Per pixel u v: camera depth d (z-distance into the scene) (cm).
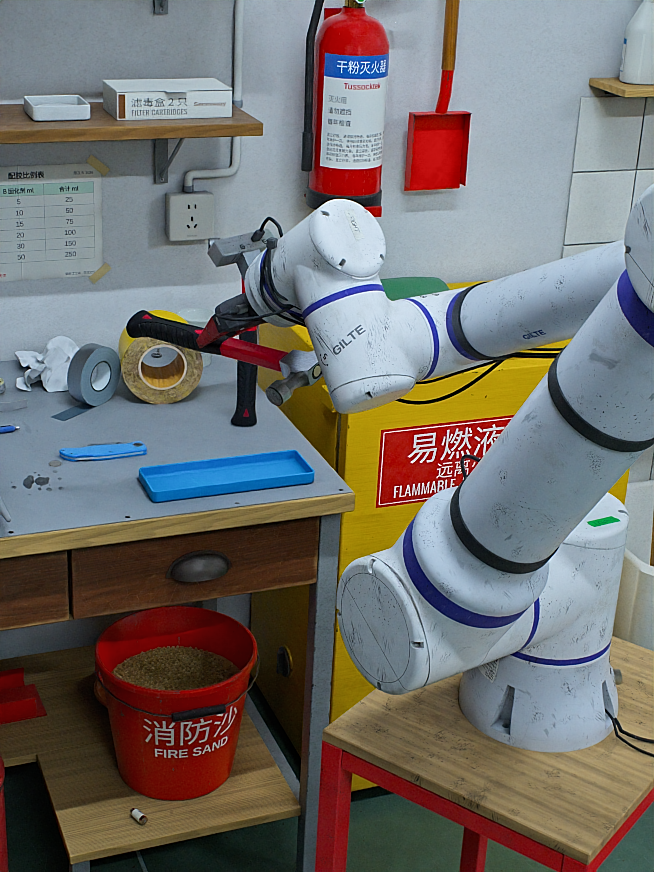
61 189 252.8
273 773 253.0
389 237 281.0
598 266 142.6
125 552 209.3
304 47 259.1
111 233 259.6
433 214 282.6
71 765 252.3
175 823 239.2
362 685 261.6
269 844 261.4
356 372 158.7
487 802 160.4
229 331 175.7
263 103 260.5
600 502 168.4
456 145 274.3
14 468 218.7
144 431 234.1
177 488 214.3
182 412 242.3
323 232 158.6
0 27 238.3
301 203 271.2
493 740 171.4
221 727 240.2
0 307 257.5
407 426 242.5
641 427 125.3
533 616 158.9
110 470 219.7
